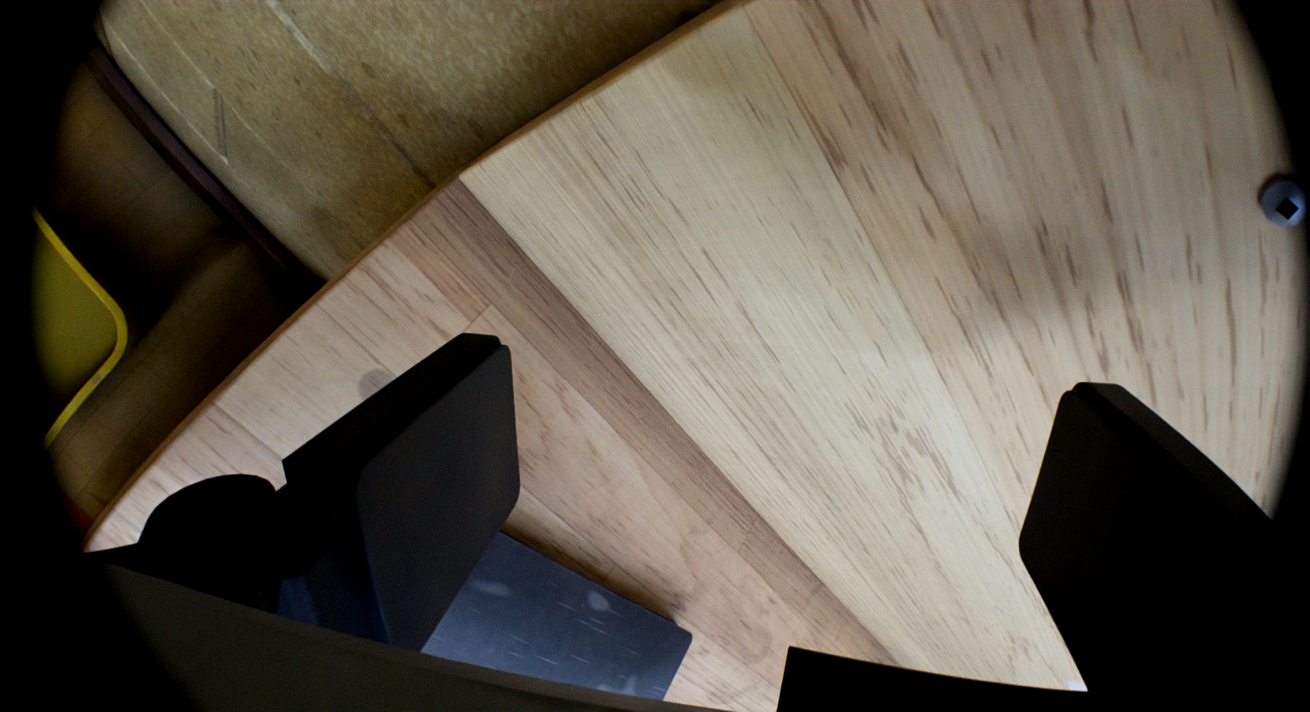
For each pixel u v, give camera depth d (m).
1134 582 0.055
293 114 0.312
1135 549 0.055
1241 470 0.090
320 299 0.165
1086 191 0.075
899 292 0.112
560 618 0.198
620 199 0.145
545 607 0.195
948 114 0.080
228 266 0.807
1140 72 0.060
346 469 0.054
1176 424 0.093
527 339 0.207
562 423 0.215
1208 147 0.061
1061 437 0.075
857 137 0.092
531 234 0.191
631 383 0.236
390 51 0.198
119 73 0.596
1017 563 0.167
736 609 0.271
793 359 0.154
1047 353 0.101
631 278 0.173
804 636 0.305
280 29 0.239
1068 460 0.072
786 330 0.146
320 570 0.050
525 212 0.182
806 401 0.167
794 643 0.299
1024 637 0.209
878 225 0.103
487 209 0.197
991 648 0.240
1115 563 0.059
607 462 0.227
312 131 0.314
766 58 0.091
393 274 0.178
